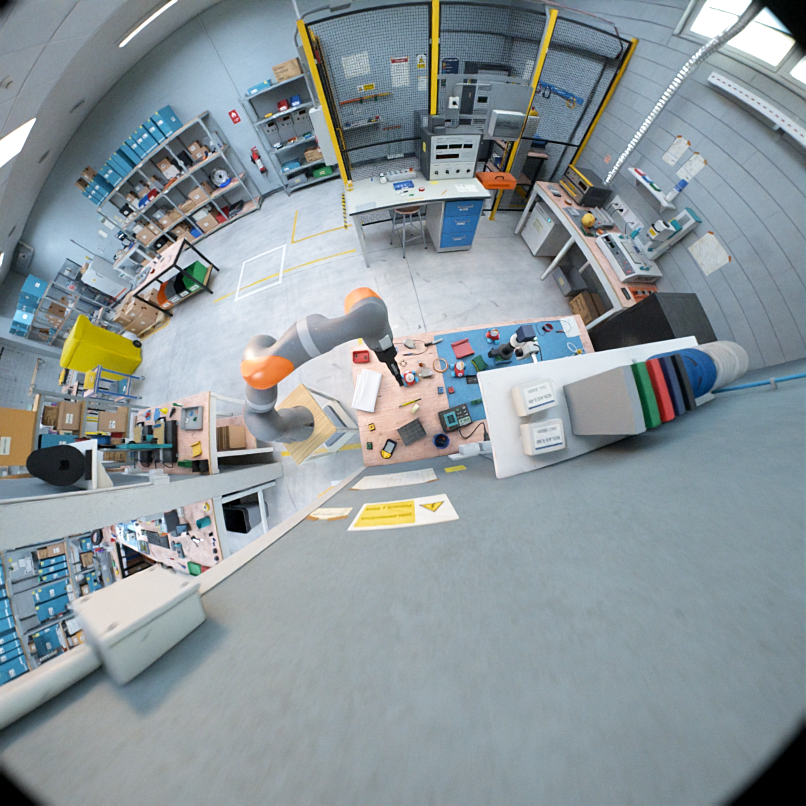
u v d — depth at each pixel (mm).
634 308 706
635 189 862
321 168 2684
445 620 118
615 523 152
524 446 464
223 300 2629
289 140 2201
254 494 1951
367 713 52
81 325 1695
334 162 1456
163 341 2744
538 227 1788
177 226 2789
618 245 1042
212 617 113
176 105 1093
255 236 2882
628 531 130
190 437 1250
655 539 100
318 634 113
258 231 2906
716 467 118
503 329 1166
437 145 1197
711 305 619
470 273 2137
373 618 131
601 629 61
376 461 1117
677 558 69
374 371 1158
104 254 2567
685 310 522
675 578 58
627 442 385
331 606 148
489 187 1643
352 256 2406
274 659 84
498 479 471
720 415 228
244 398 2200
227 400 1494
